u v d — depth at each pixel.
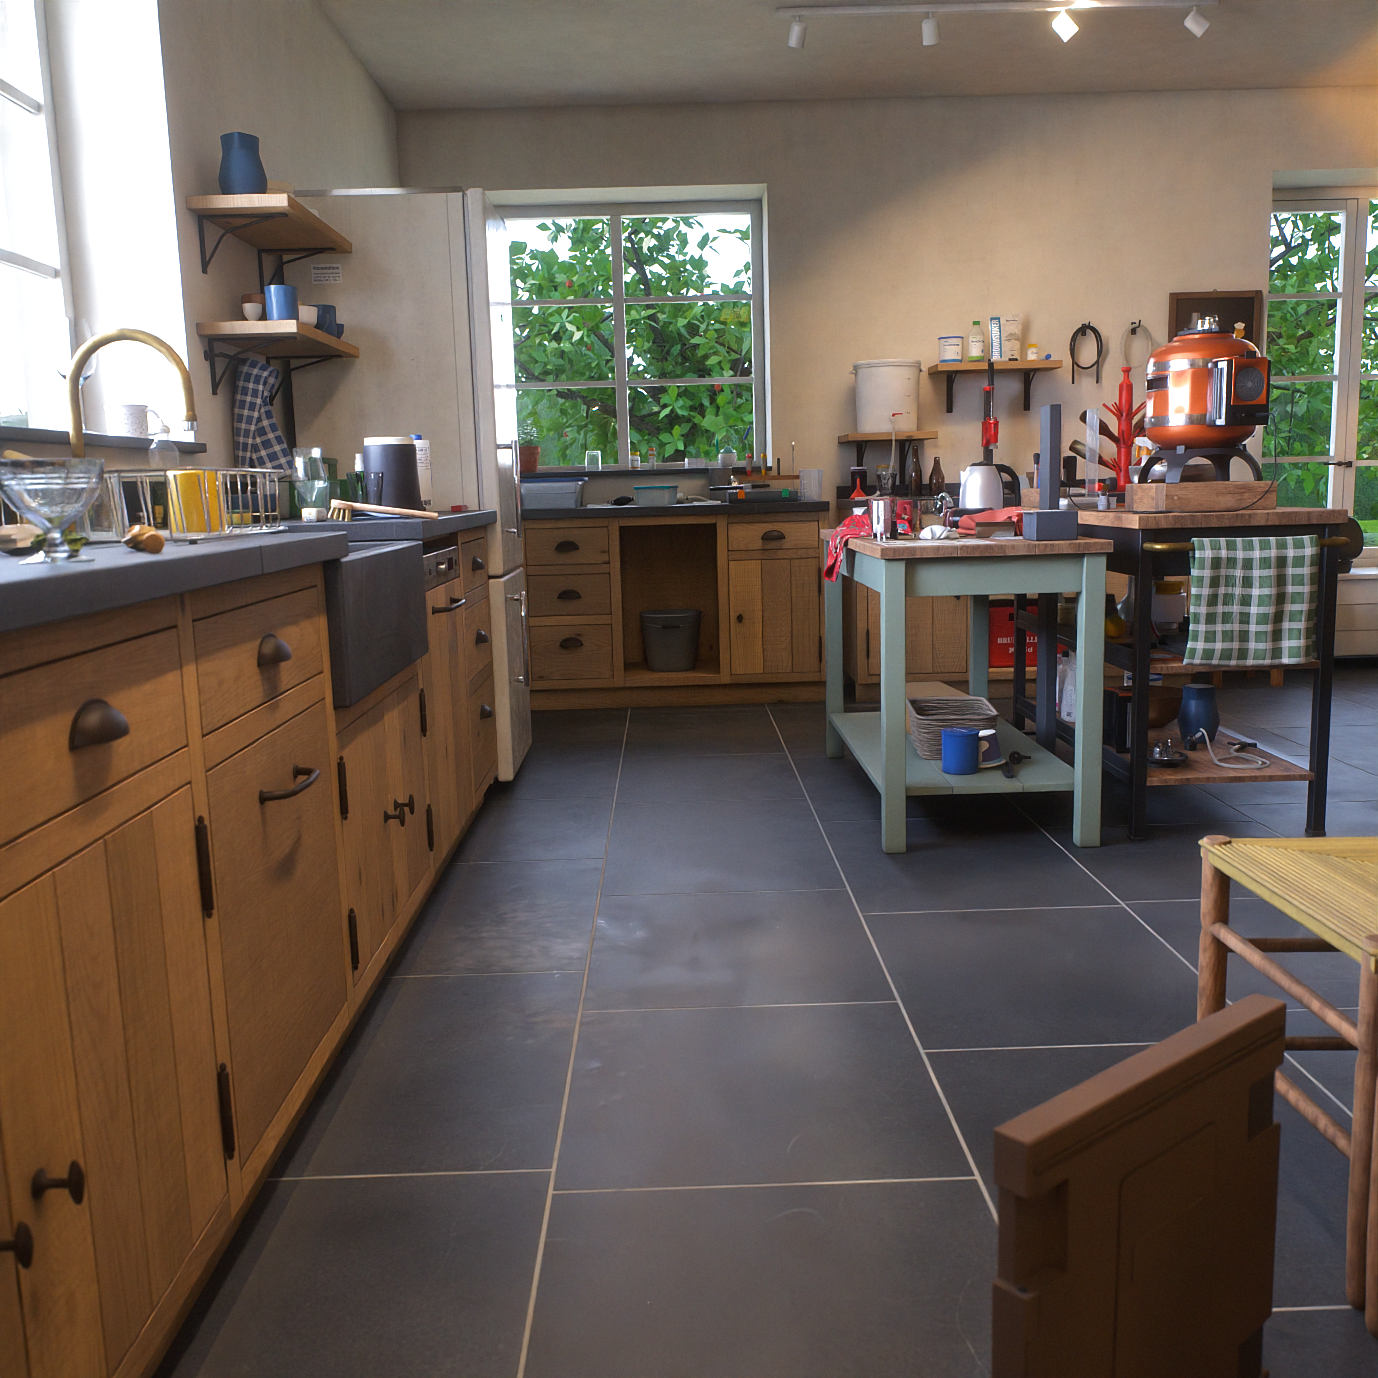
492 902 3.106
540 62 5.218
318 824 2.024
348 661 2.133
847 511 5.834
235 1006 1.623
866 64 5.360
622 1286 1.603
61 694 1.186
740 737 5.028
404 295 3.911
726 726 5.263
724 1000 2.479
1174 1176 1.157
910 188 5.911
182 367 2.388
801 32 4.697
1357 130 5.901
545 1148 1.943
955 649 5.665
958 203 5.924
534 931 2.895
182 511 1.769
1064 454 6.108
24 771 1.114
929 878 3.196
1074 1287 1.074
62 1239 1.157
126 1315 1.283
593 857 3.459
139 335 2.376
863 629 5.645
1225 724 5.013
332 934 2.086
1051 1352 1.062
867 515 4.007
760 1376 1.434
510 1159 1.914
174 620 1.461
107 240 3.127
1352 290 6.392
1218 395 3.370
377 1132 2.006
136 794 1.344
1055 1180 1.039
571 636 5.675
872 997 2.473
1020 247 5.958
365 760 2.344
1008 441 6.095
